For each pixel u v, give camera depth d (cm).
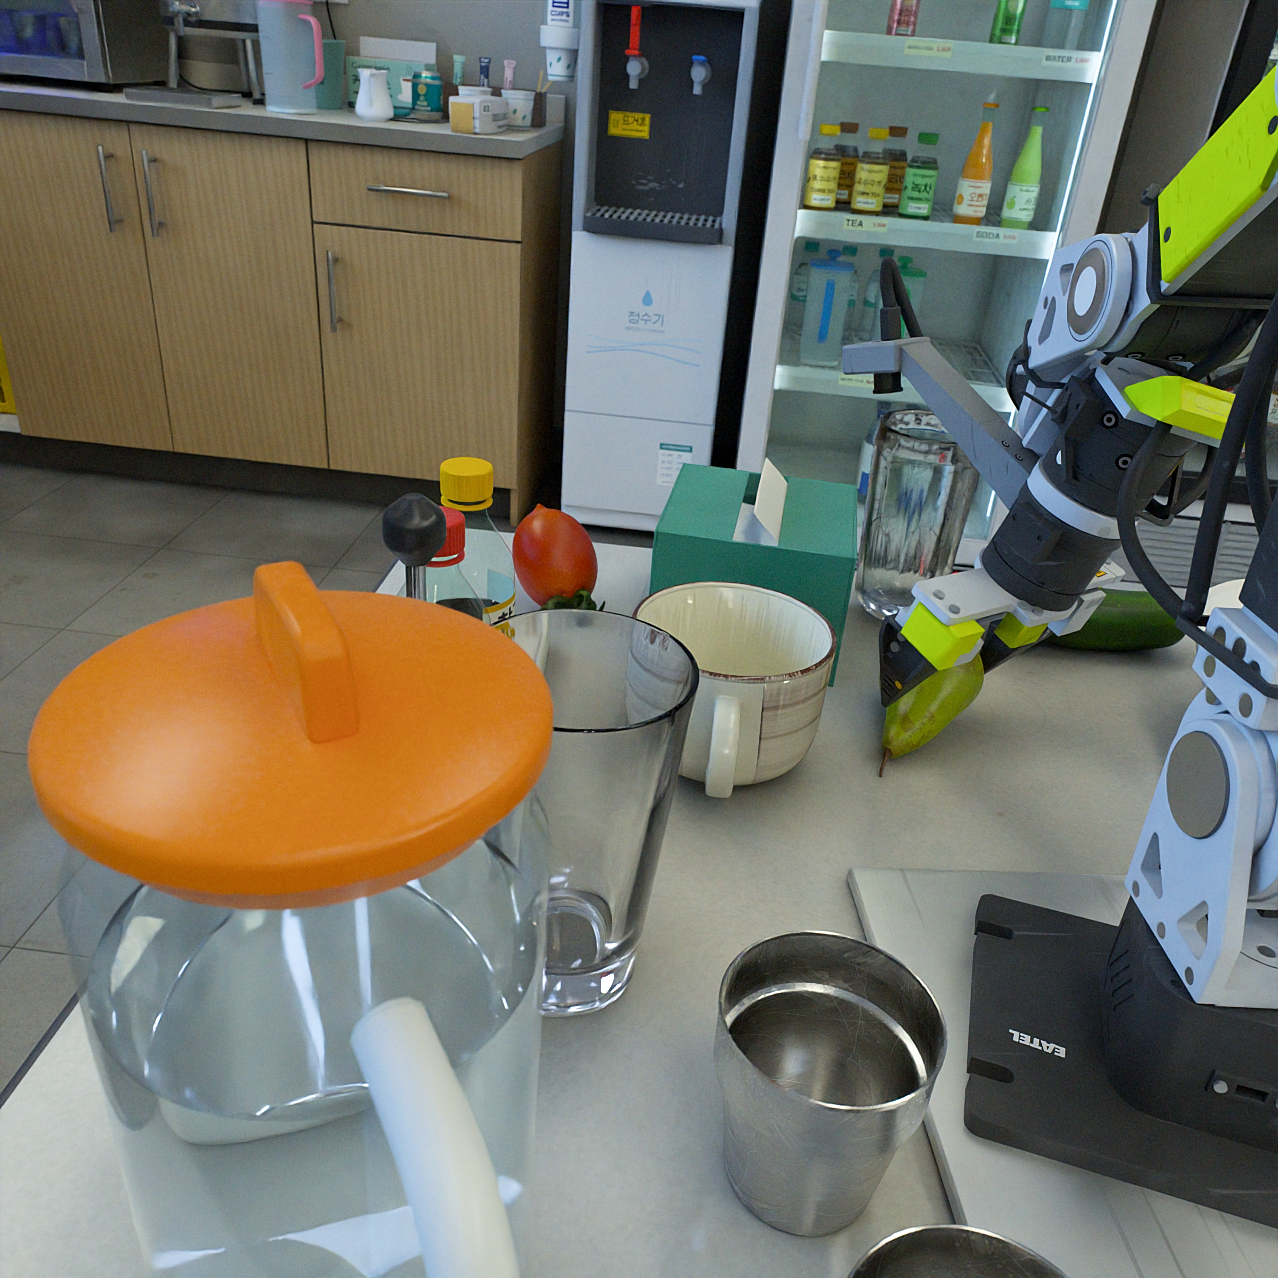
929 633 54.4
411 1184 17.6
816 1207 36.0
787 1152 34.6
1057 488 53.8
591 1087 41.9
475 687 21.8
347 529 269.3
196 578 240.5
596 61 231.6
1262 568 36.5
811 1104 32.8
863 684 70.2
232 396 267.3
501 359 256.2
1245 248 41.2
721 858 54.1
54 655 208.6
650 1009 45.4
